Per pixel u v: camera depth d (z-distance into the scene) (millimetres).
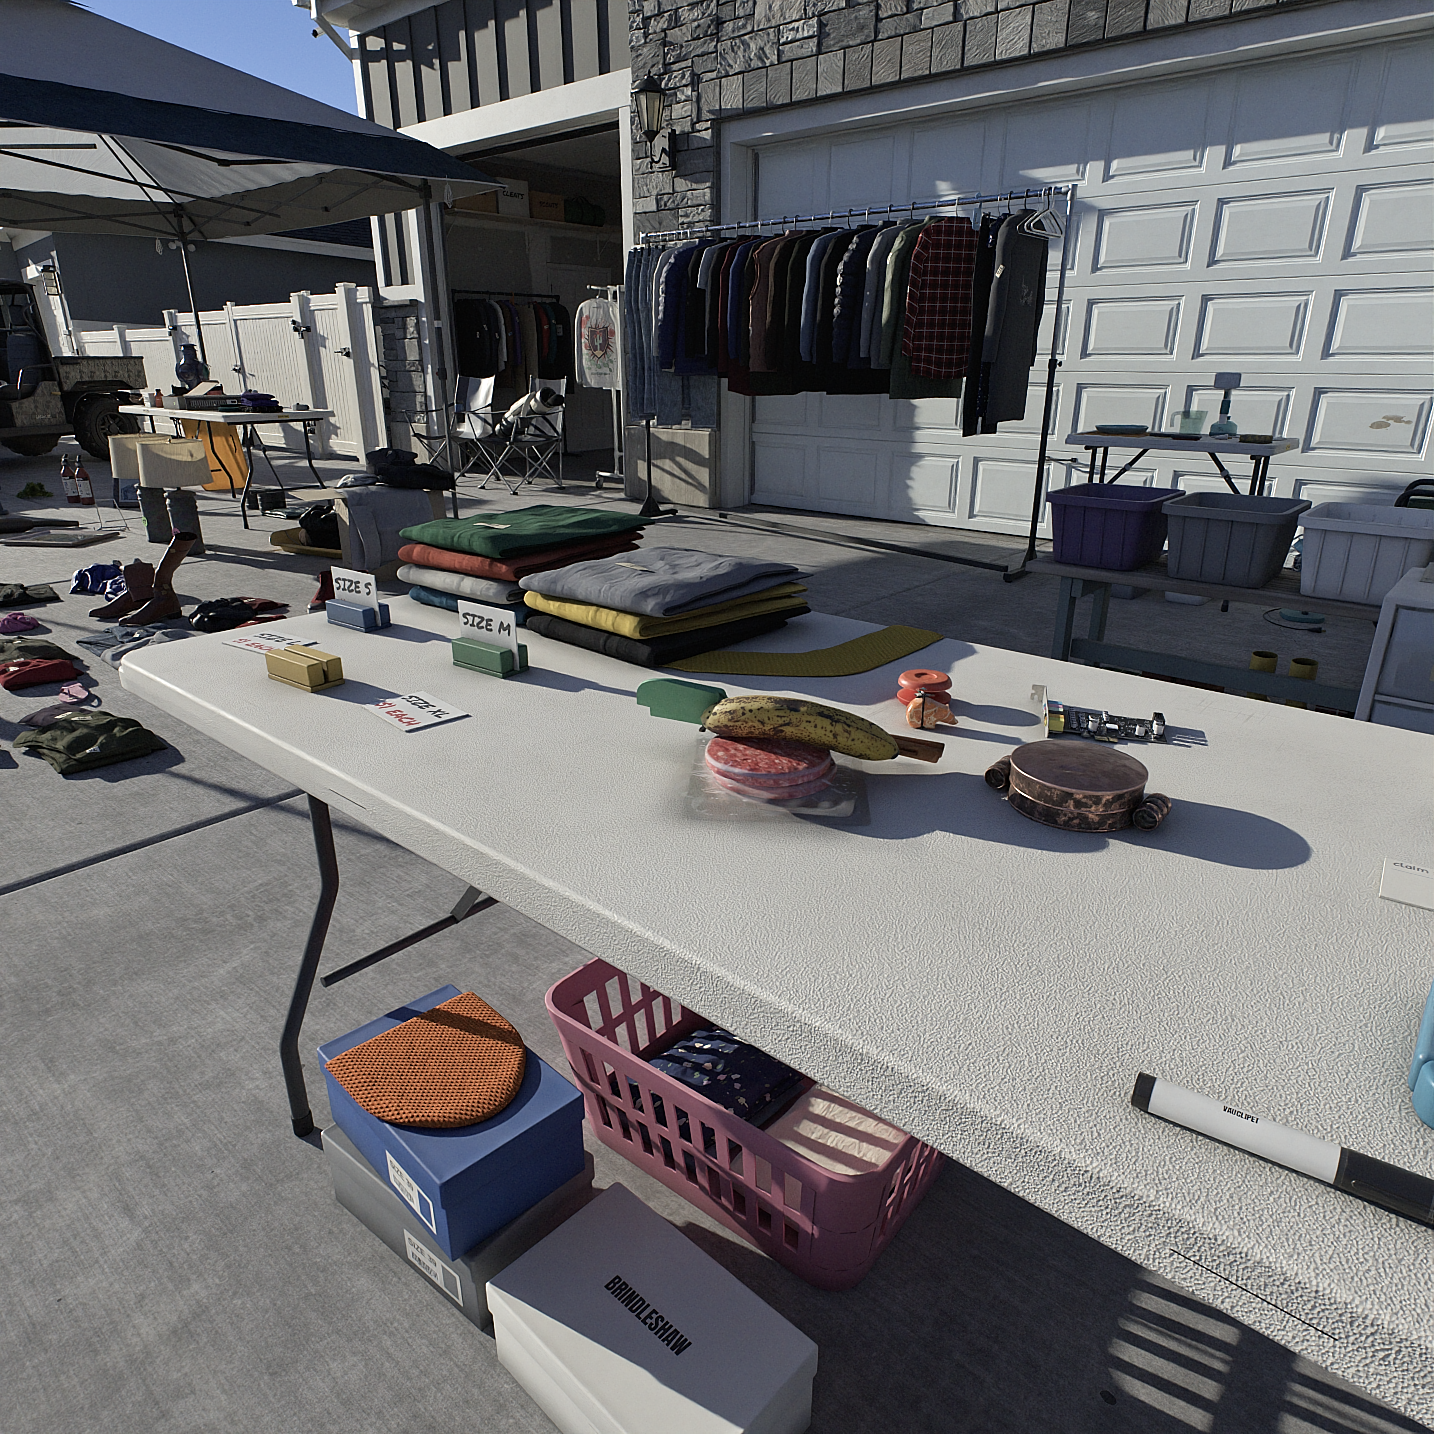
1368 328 4701
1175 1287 1200
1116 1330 1147
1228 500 3134
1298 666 2897
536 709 1017
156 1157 1395
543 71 7443
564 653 1208
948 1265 1229
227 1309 1173
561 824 767
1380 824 767
